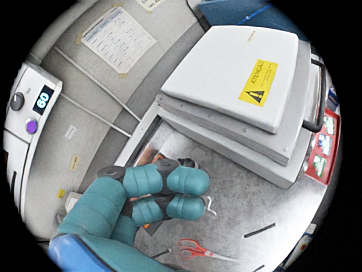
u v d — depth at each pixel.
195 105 0.349
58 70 0.303
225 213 0.400
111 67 0.410
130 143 0.557
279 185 0.308
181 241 0.422
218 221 0.400
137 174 0.075
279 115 0.202
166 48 0.498
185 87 0.344
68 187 0.452
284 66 0.217
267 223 0.316
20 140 0.135
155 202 0.080
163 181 0.080
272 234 0.291
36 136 0.157
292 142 0.199
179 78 0.370
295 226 0.258
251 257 0.291
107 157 0.527
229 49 0.317
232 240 0.350
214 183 0.459
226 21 0.434
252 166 0.329
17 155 0.134
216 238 0.378
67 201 0.435
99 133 0.474
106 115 0.467
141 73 0.485
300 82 0.215
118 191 0.064
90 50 0.341
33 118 0.143
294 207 0.286
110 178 0.068
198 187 0.072
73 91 0.363
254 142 0.246
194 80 0.337
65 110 0.368
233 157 0.383
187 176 0.075
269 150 0.227
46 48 0.209
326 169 0.253
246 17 0.354
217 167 0.475
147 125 0.576
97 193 0.055
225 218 0.393
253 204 0.365
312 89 0.233
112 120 0.488
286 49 0.222
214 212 0.412
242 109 0.243
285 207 0.304
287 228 0.272
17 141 0.130
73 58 0.318
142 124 0.560
